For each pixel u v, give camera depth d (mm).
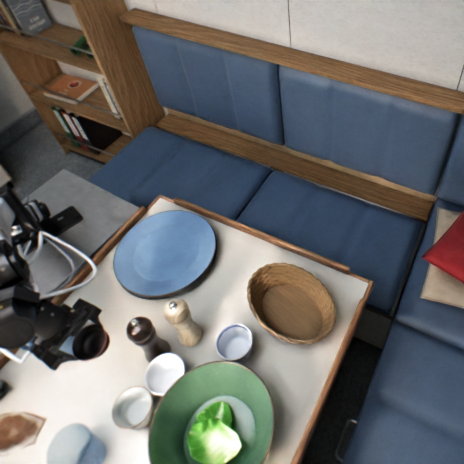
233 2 1487
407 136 1459
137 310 1067
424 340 1295
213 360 985
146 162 1805
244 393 907
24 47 1851
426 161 1502
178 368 962
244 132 1840
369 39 1357
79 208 1307
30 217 918
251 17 1498
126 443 873
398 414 1160
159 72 1808
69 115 2170
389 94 1361
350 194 1761
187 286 1080
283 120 1681
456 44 1244
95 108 2080
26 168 2399
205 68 1660
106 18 1648
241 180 1737
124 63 1799
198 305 1077
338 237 1553
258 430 868
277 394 937
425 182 1575
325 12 1358
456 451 1101
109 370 970
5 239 741
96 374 964
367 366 1677
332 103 1510
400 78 1386
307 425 874
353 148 1620
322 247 1524
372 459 1087
